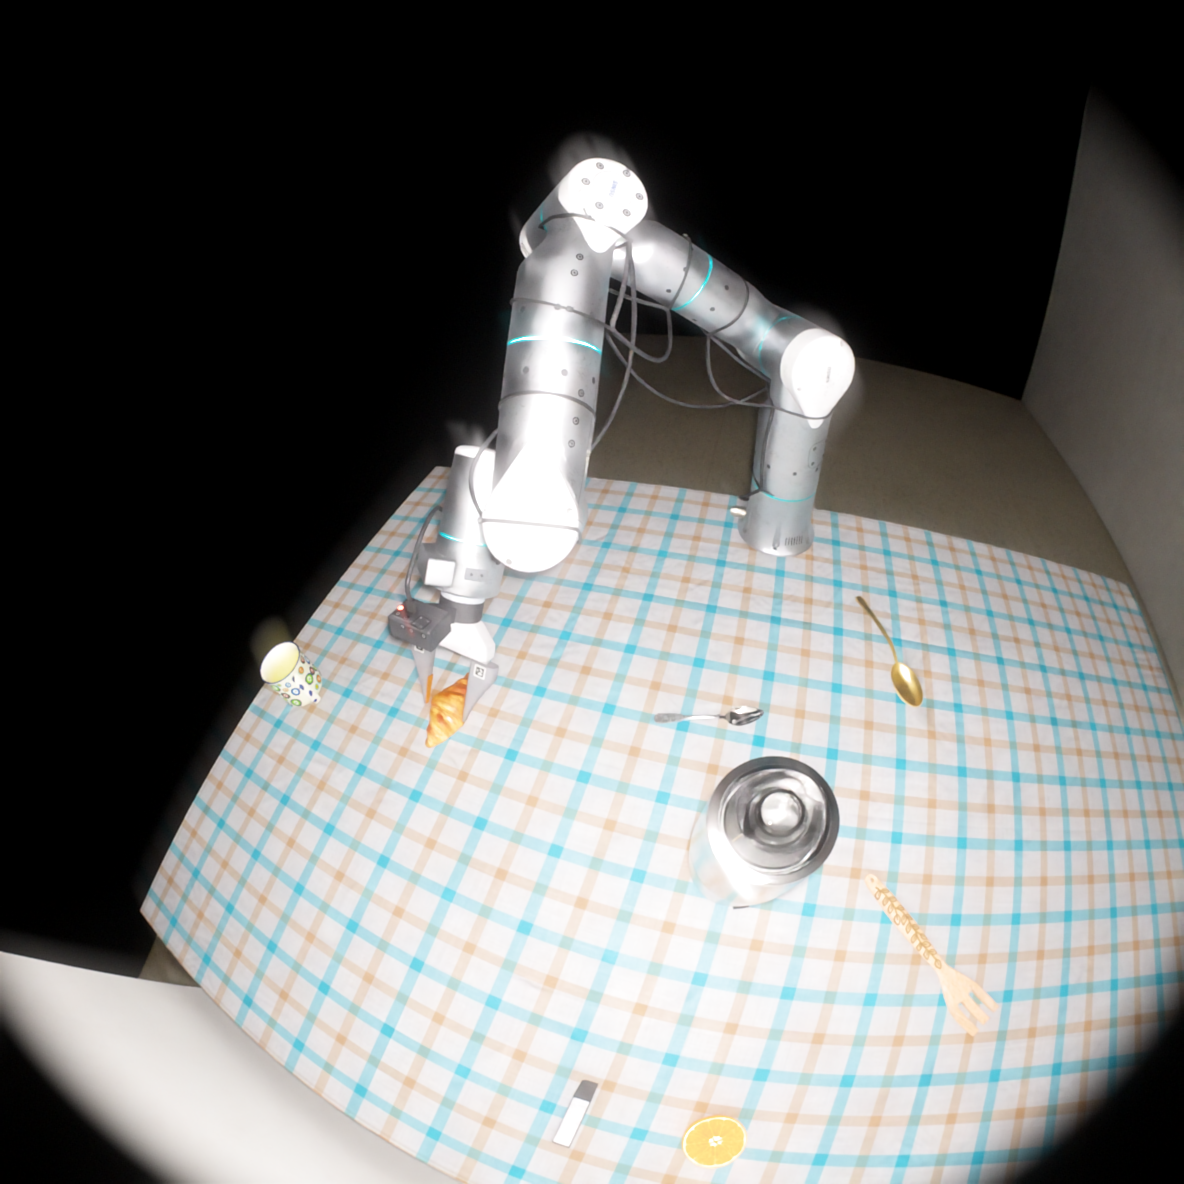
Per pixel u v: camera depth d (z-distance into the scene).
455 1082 0.347
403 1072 0.351
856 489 2.292
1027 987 0.284
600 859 0.548
